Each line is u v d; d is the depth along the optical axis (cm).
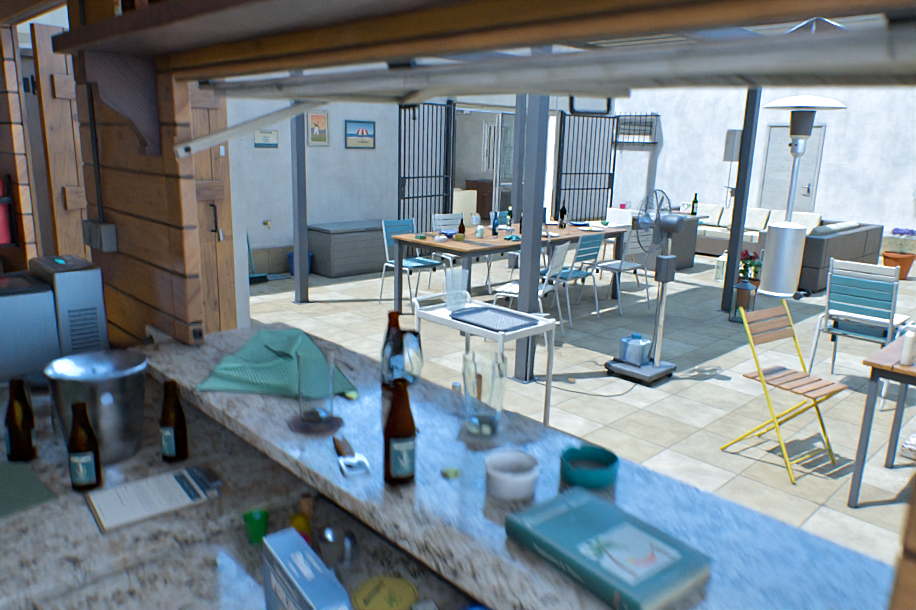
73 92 299.1
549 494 109.2
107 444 143.9
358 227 812.1
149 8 121.2
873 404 305.0
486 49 91.9
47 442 154.7
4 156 301.0
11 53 280.2
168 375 157.9
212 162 368.2
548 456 122.5
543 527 94.5
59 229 304.6
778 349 567.3
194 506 129.9
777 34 71.1
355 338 564.1
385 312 651.4
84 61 158.6
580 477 110.8
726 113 1239.9
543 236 649.4
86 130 215.1
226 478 140.8
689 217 898.7
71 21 210.5
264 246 799.8
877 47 66.2
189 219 172.9
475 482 112.4
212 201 371.9
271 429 130.4
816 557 94.4
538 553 92.1
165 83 166.7
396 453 108.4
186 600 107.4
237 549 121.0
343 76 126.0
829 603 84.8
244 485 138.2
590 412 422.3
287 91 143.5
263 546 100.8
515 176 867.8
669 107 1317.4
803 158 1157.0
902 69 97.5
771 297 766.0
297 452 121.3
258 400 144.5
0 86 287.8
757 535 99.3
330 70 817.0
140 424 150.4
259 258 797.4
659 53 80.9
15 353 186.3
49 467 143.3
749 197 1231.5
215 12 104.3
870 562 93.6
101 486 136.2
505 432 131.7
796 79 107.2
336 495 110.3
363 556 120.0
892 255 887.4
